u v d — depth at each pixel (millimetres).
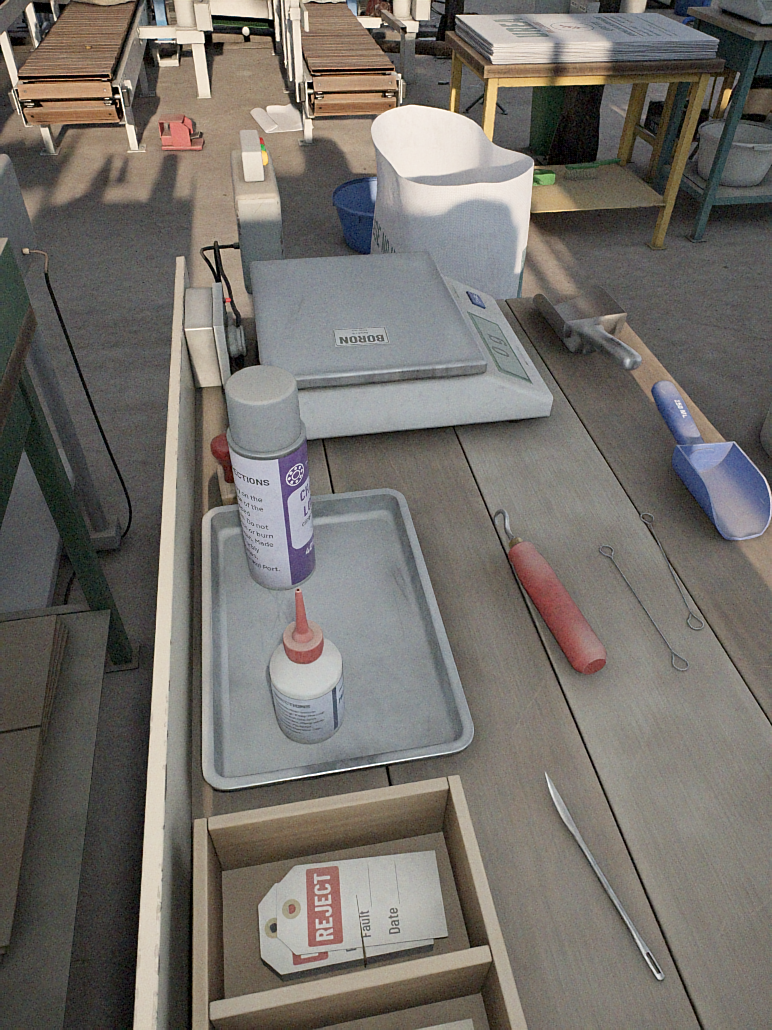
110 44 4150
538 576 695
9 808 1192
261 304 908
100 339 2699
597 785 577
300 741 588
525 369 922
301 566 700
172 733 512
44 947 1072
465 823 473
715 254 3351
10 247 1064
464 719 583
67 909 1110
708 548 770
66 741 1311
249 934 487
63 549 1869
